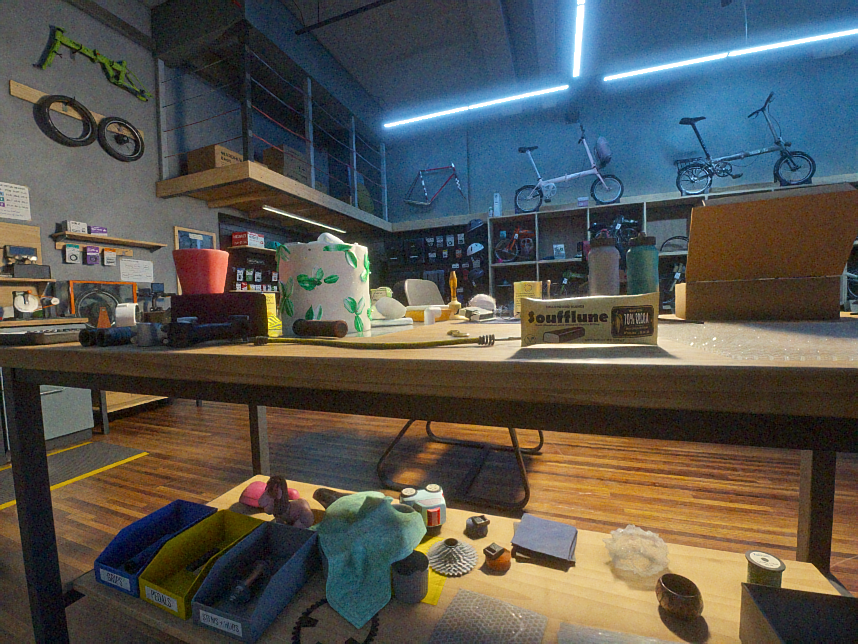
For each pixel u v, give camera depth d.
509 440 2.386
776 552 1.238
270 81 4.897
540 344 0.479
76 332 0.791
